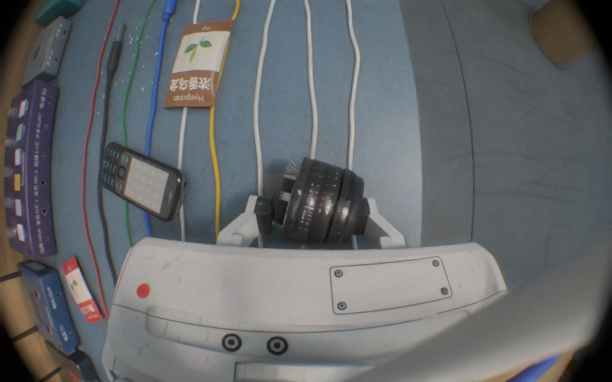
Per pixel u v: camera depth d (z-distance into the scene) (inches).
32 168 7.13
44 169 8.01
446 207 37.75
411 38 37.36
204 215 7.94
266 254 4.55
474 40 36.25
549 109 34.99
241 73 7.76
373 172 7.55
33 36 8.27
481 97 36.66
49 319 7.21
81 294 7.93
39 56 7.19
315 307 3.74
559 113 34.66
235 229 5.39
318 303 3.79
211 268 4.26
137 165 7.48
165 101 7.61
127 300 3.53
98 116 8.25
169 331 3.32
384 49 7.42
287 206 5.70
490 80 36.33
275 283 4.08
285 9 7.60
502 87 36.12
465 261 4.15
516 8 34.49
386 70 7.44
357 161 7.58
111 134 8.19
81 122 8.36
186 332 3.36
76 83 8.39
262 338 3.40
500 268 37.00
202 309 3.63
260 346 3.30
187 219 7.99
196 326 3.47
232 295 3.88
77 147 8.39
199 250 4.56
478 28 36.00
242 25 7.72
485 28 35.83
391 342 3.26
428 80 37.42
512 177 36.51
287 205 5.69
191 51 7.16
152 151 8.04
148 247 4.52
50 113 8.05
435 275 4.01
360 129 7.55
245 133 7.79
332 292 3.93
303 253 4.58
